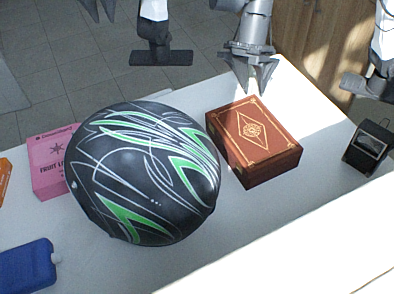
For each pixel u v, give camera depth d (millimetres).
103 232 701
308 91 945
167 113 567
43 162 757
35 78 2339
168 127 542
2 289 602
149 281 636
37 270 621
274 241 241
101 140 520
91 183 519
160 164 511
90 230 705
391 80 847
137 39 2590
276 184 760
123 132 520
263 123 784
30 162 759
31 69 2403
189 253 667
